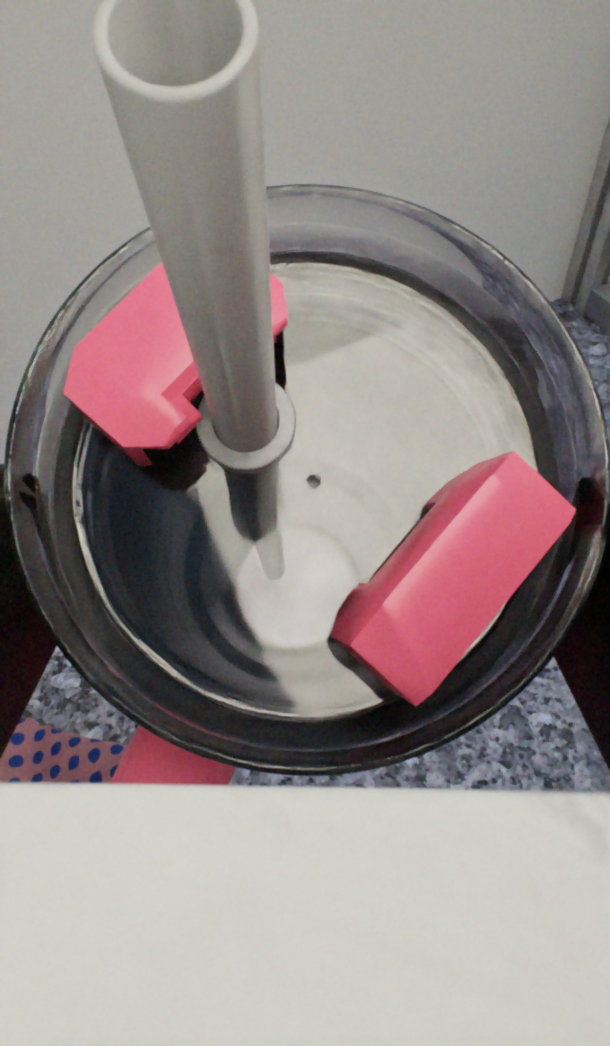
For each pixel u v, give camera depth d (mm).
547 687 509
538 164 686
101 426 89
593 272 766
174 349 90
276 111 551
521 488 81
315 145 583
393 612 76
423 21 549
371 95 573
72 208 540
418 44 559
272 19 506
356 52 545
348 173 612
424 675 77
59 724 511
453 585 78
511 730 489
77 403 89
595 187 724
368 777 473
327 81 551
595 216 742
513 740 485
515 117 640
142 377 89
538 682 512
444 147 632
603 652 89
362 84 564
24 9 445
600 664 89
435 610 77
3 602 89
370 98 574
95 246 568
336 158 598
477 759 477
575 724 490
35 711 519
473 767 474
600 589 90
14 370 614
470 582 78
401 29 546
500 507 79
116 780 109
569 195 728
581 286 791
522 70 611
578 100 654
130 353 90
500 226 720
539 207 723
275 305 92
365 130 591
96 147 517
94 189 537
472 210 692
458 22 560
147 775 108
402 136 608
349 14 524
